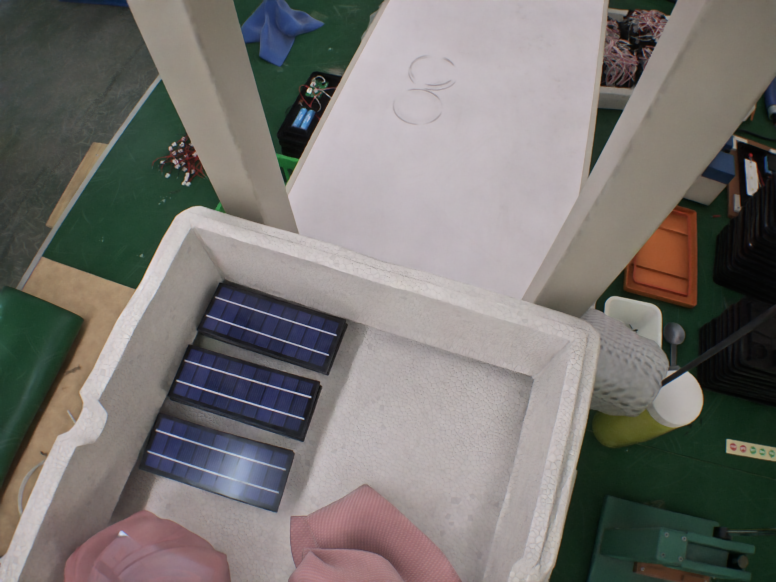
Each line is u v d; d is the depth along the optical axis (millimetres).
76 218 967
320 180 564
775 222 730
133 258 927
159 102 1099
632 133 224
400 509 373
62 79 2199
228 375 385
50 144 2023
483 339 373
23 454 770
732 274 855
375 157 578
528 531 280
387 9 695
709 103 190
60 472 287
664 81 191
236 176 362
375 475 384
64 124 2071
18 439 743
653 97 201
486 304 335
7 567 262
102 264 922
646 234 276
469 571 353
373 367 420
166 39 256
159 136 1055
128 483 378
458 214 545
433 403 408
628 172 241
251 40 1176
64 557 305
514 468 363
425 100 616
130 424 353
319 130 595
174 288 365
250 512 371
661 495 745
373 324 411
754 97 179
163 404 406
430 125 599
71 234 951
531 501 297
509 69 642
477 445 393
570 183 564
